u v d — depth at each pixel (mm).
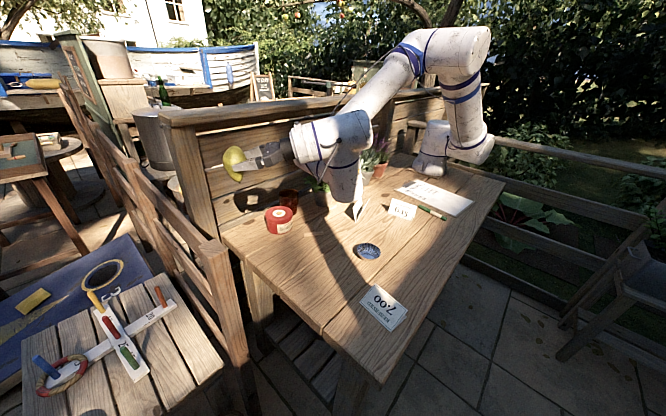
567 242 2326
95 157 2082
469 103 907
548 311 1583
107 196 2533
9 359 1065
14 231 1993
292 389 1139
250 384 856
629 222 1221
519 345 1377
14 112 3100
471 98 888
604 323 1120
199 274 802
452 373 1233
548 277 1926
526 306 1608
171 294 1068
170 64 5159
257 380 1163
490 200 1180
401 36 5732
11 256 1759
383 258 791
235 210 1017
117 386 769
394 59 814
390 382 1184
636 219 1201
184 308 1013
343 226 933
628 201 2494
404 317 608
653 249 1080
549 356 1332
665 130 4162
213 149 843
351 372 659
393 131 1808
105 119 1955
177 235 2052
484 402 1132
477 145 1129
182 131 702
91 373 796
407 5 3284
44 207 2227
